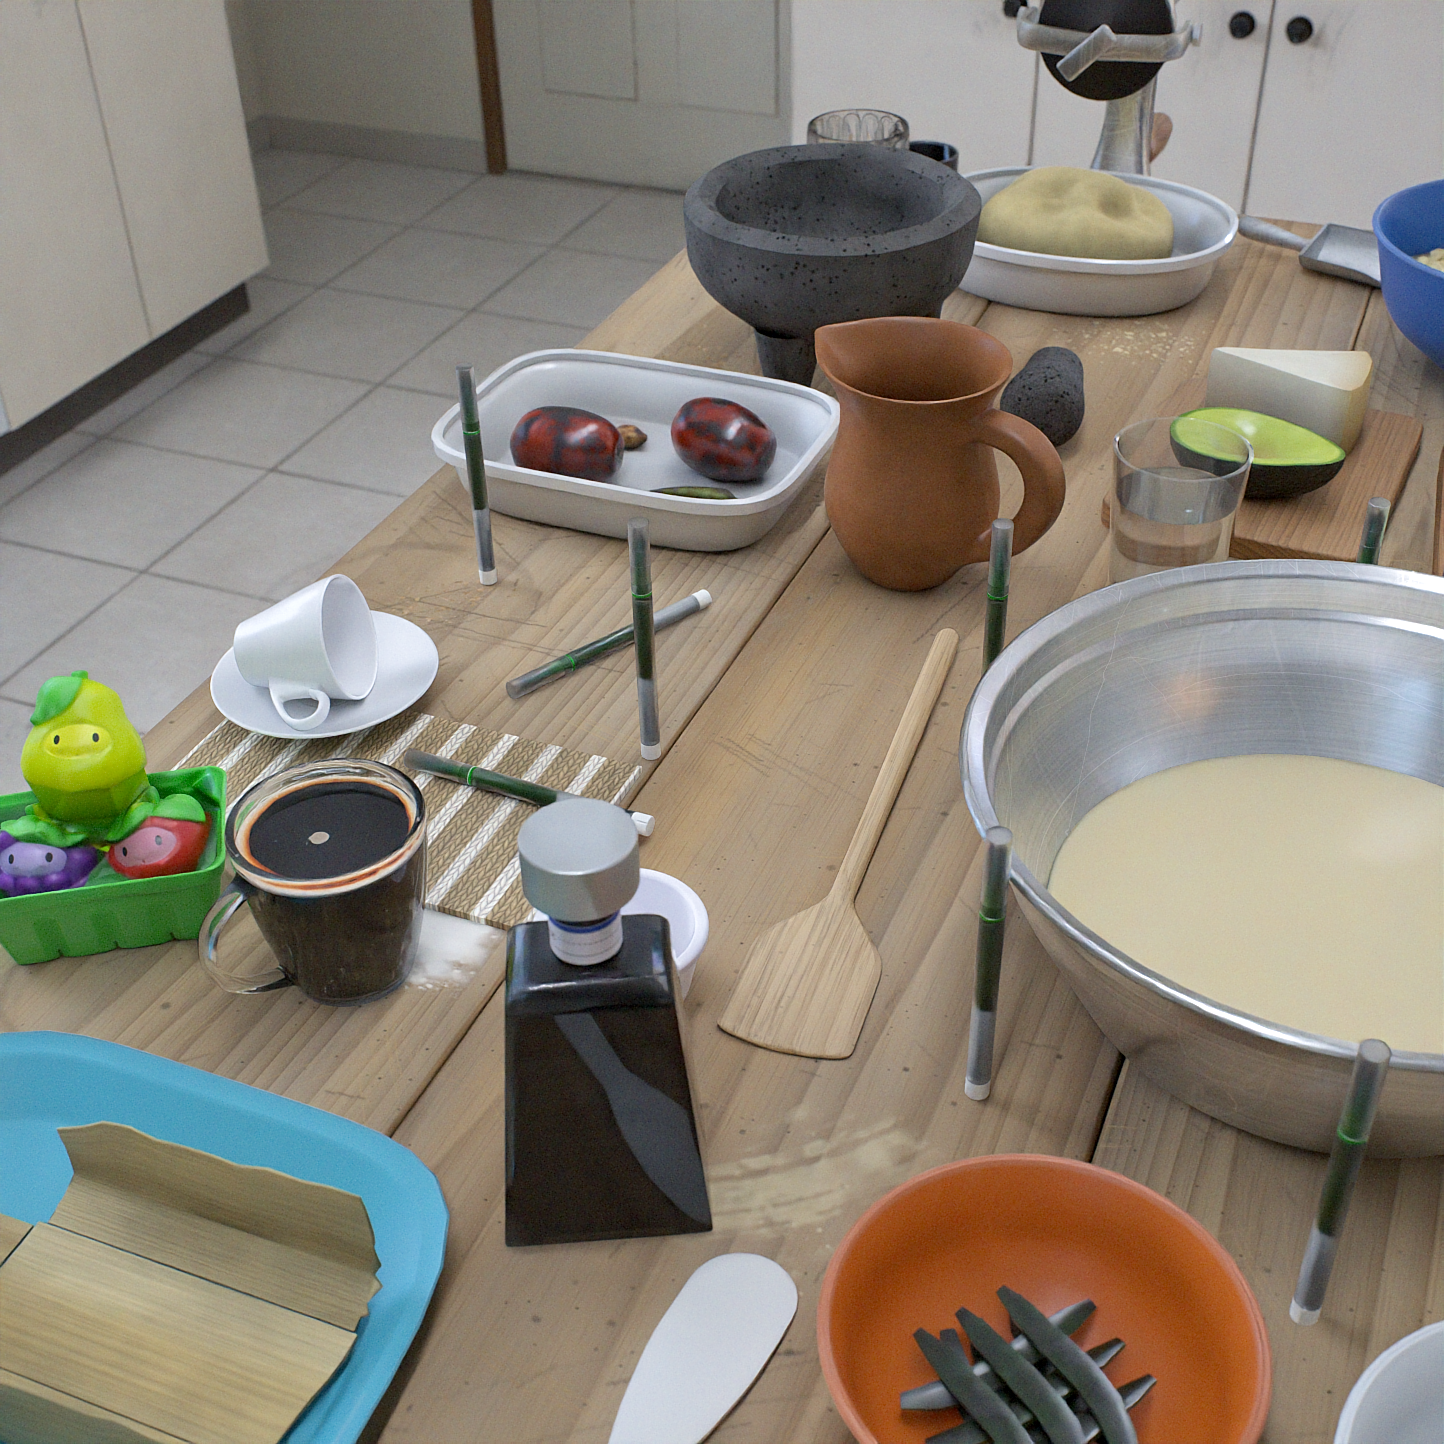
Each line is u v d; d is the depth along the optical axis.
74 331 3.087
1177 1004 0.635
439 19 4.070
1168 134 1.629
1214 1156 0.722
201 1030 0.790
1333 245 1.433
